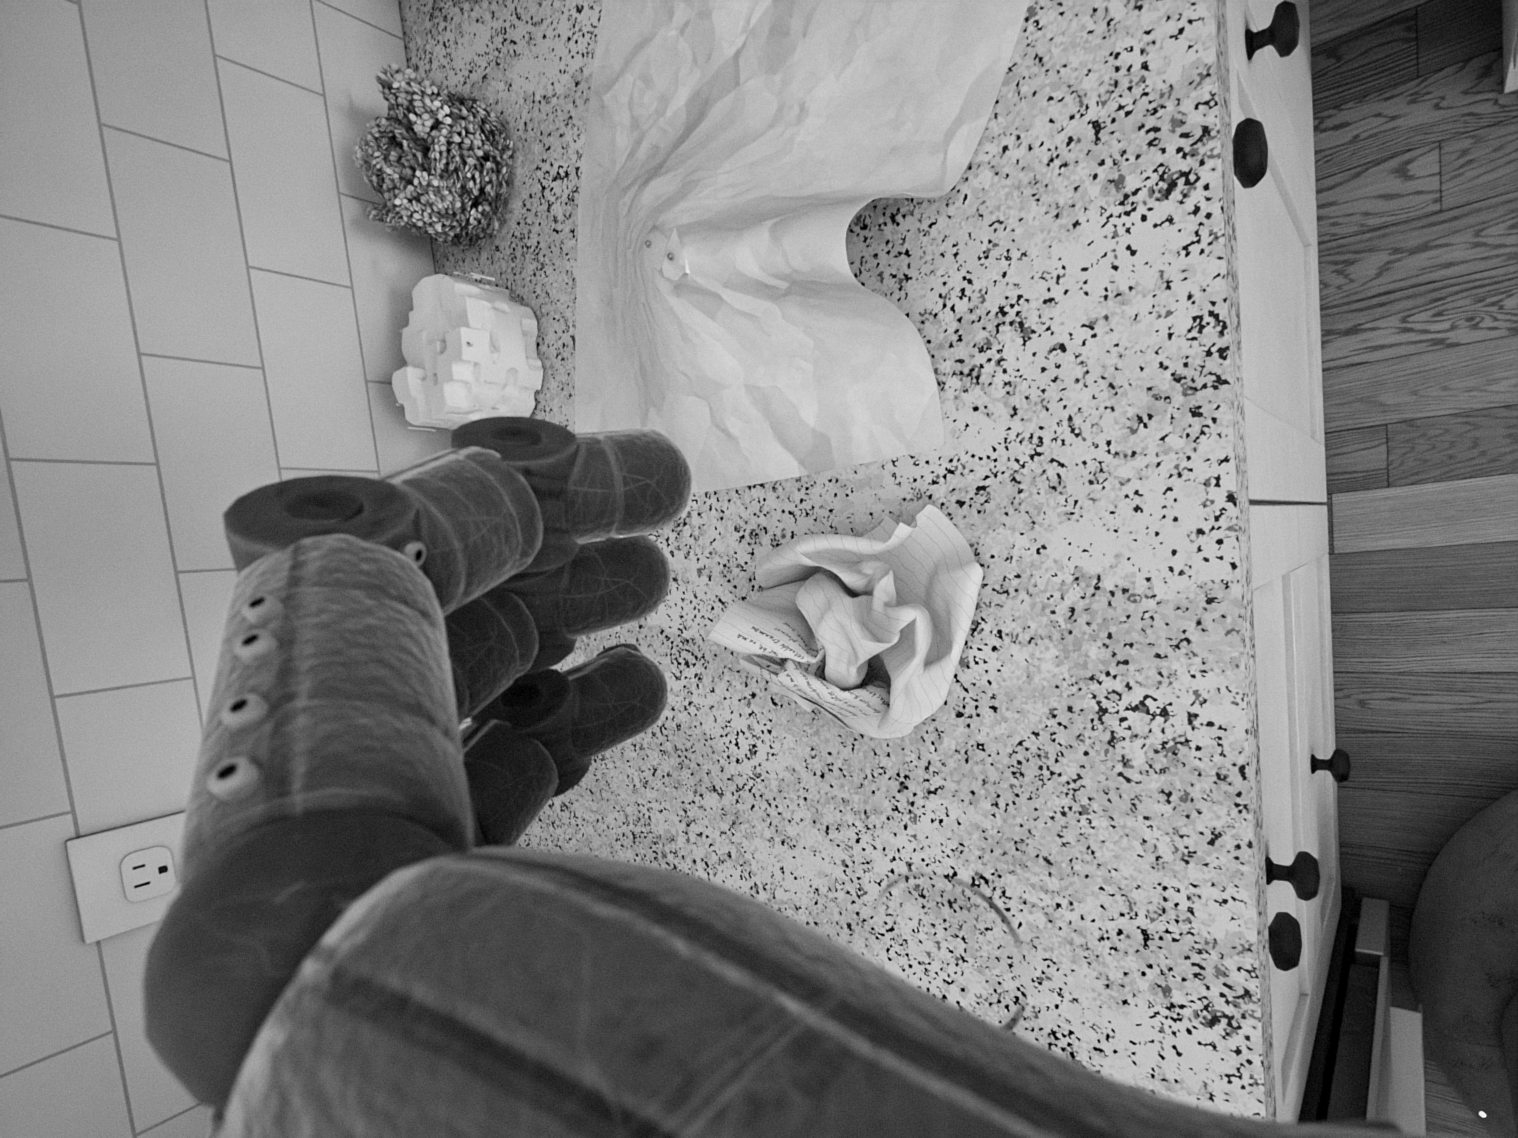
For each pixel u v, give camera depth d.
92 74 0.537
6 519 0.501
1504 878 0.908
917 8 0.422
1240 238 0.549
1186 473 0.374
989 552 0.439
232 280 0.599
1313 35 1.044
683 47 0.518
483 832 0.111
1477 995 0.927
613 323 0.583
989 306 0.420
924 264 0.439
